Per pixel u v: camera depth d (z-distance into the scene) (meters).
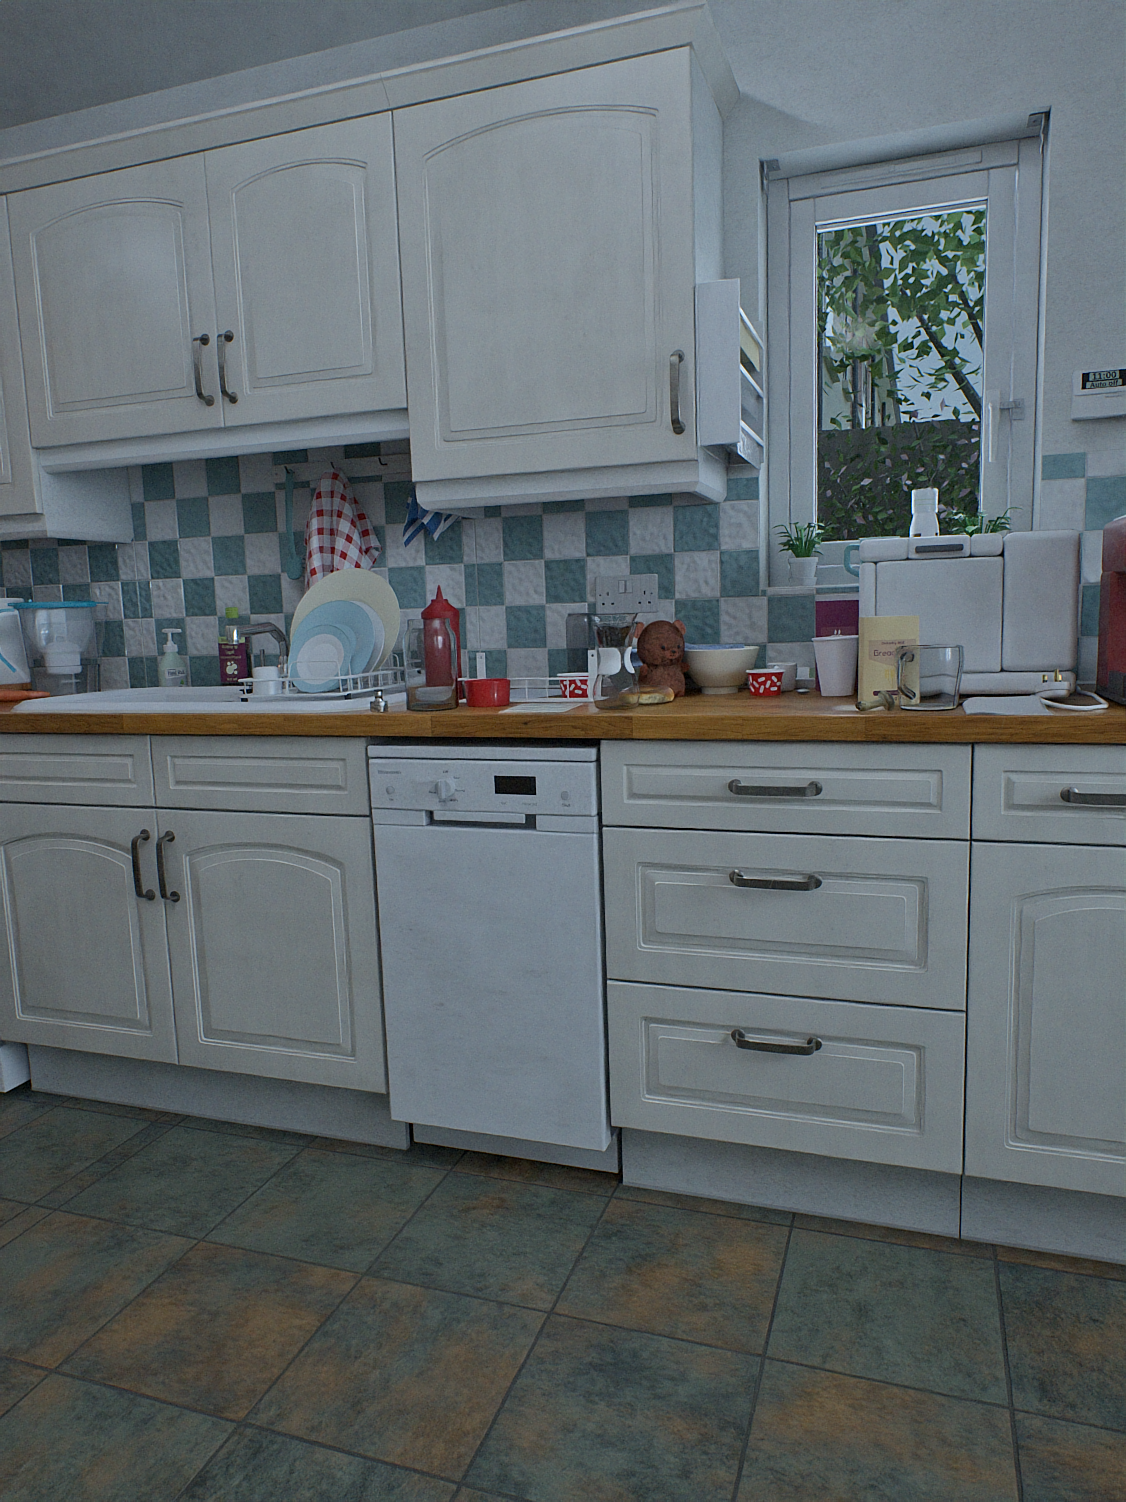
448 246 2.017
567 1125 1.882
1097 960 1.549
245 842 2.040
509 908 1.858
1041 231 2.064
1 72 2.430
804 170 2.177
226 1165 2.062
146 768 2.094
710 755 1.702
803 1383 1.435
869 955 1.665
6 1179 2.037
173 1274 1.722
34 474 2.438
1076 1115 1.591
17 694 2.530
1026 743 1.547
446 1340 1.543
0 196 2.353
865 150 2.091
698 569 2.257
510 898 1.855
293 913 2.024
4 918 2.284
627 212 1.895
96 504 2.620
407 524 2.394
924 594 1.805
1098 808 1.522
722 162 2.116
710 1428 1.362
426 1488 1.283
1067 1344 1.493
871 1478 1.276
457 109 1.973
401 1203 1.908
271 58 2.408
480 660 2.107
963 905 1.602
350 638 2.128
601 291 1.931
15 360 2.404
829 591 2.172
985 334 2.129
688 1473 1.292
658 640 1.989
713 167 2.029
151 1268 1.740
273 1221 1.864
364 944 1.980
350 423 2.168
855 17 2.010
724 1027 1.768
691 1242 1.762
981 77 1.954
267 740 1.987
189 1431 1.386
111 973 2.203
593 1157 1.969
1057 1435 1.331
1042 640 1.753
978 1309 1.572
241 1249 1.786
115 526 2.683
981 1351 1.484
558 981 1.847
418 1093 1.980
